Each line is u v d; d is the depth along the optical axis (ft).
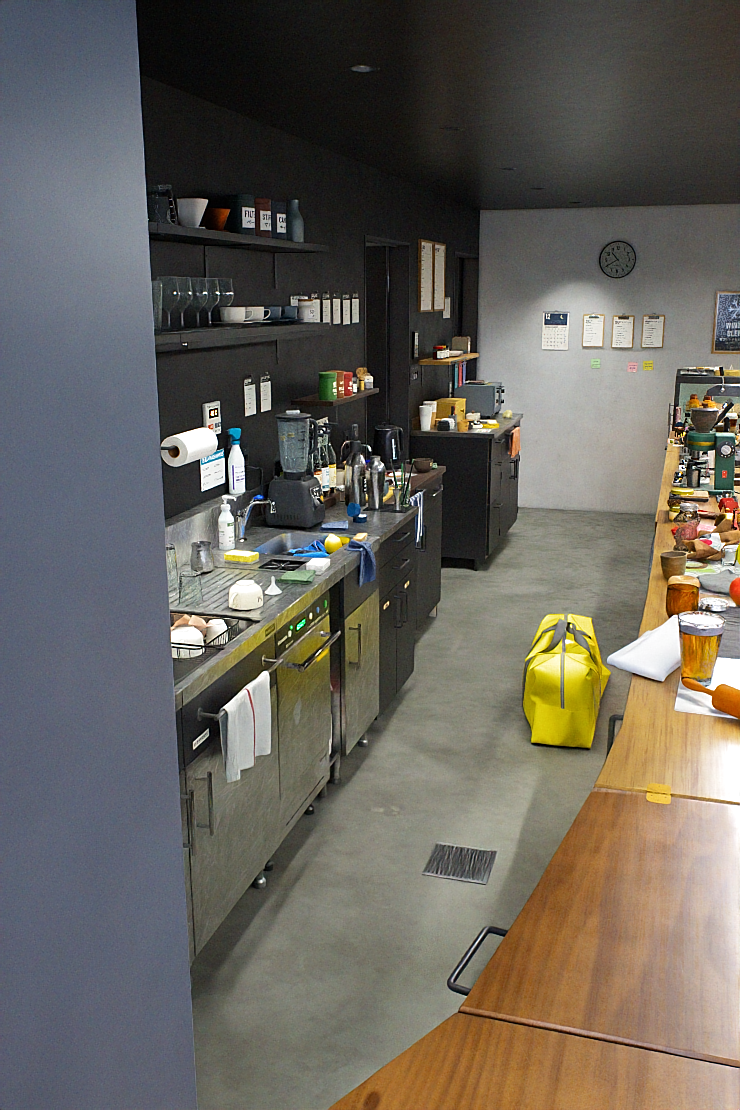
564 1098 3.366
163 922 2.622
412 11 7.992
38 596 2.003
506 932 4.345
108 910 2.350
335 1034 8.074
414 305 20.982
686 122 13.153
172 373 11.306
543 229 26.247
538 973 3.987
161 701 2.526
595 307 26.340
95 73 2.062
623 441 26.956
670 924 4.296
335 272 16.213
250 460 13.529
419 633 17.660
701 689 6.571
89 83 2.045
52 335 1.986
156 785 2.532
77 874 2.211
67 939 2.191
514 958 4.078
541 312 26.765
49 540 2.025
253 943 9.211
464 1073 3.475
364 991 8.572
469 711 14.341
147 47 9.128
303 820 11.370
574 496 27.689
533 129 13.679
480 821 11.340
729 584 9.029
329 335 16.153
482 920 9.543
